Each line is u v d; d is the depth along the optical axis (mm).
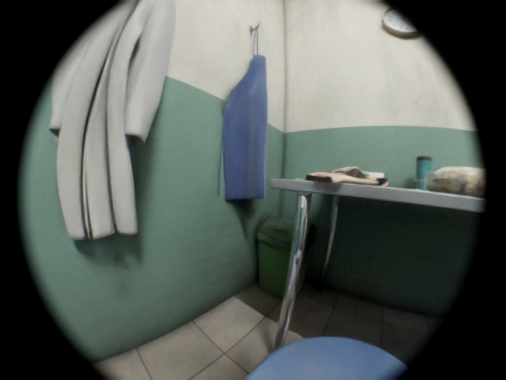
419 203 185
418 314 515
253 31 717
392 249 681
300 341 205
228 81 653
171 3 298
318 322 645
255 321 669
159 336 493
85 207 246
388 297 668
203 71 543
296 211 397
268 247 871
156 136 458
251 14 674
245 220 871
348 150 832
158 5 258
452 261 439
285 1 927
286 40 1003
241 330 608
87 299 300
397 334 449
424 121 527
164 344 465
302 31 899
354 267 824
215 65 580
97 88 241
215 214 700
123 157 304
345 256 864
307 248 778
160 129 464
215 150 658
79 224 259
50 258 228
